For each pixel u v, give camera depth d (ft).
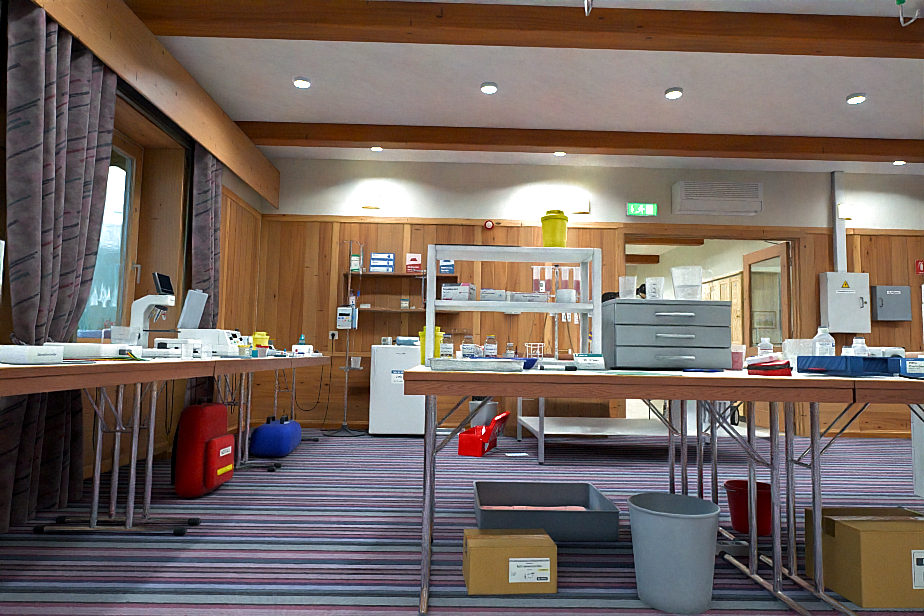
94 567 6.892
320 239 19.995
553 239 7.488
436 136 17.033
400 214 20.123
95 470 8.138
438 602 6.115
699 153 17.419
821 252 20.339
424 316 19.867
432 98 15.220
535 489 9.982
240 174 16.226
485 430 15.210
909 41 11.152
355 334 19.769
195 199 14.177
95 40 9.504
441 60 13.230
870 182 20.574
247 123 16.942
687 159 19.526
